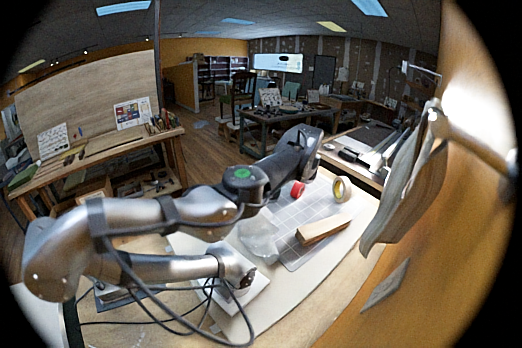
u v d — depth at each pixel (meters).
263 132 2.350
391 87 4.417
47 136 1.074
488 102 0.070
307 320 0.364
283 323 0.362
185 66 4.787
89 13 1.568
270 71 8.389
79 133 1.400
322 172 0.979
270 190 0.306
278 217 0.662
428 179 0.149
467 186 0.104
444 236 0.117
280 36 7.075
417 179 0.151
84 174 1.887
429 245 0.149
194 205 0.216
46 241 0.077
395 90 4.342
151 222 0.168
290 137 0.392
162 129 1.557
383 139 1.473
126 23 2.982
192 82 4.683
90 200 0.126
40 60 2.222
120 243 1.391
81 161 1.082
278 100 2.867
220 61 8.626
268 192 0.292
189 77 4.761
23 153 1.537
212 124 4.214
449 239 0.101
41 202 1.224
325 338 0.267
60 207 1.335
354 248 0.557
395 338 0.075
